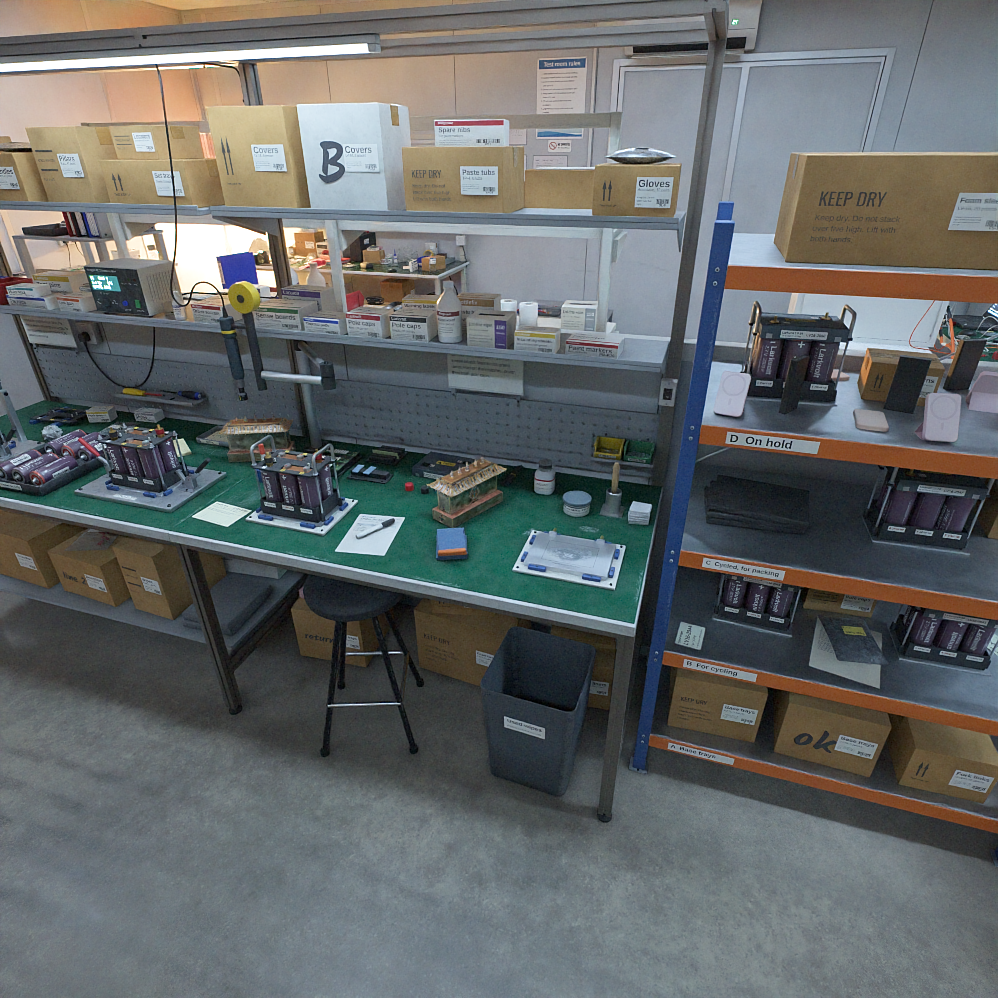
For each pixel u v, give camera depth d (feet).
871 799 6.078
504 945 5.403
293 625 9.018
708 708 6.428
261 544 6.022
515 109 18.461
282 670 8.246
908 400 4.982
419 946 5.400
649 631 8.242
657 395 6.721
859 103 15.980
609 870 5.954
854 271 4.066
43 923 5.577
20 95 16.006
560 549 5.786
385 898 5.745
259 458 7.596
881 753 6.383
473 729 7.397
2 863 6.047
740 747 6.456
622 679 5.426
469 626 7.536
